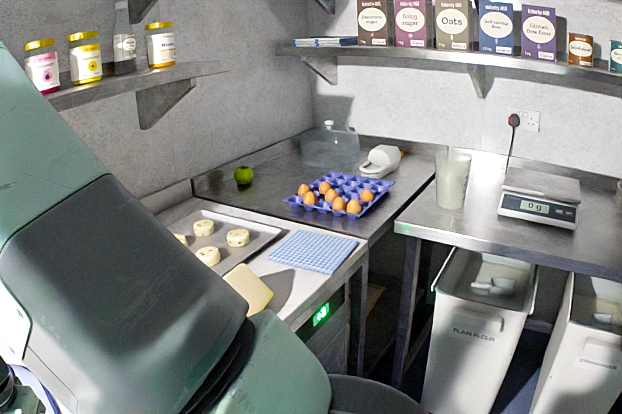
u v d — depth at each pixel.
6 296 0.120
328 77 1.878
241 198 1.459
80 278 0.131
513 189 1.235
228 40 1.517
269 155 1.837
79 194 0.151
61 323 0.119
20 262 0.119
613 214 1.183
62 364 0.126
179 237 1.137
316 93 2.043
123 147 1.234
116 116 1.187
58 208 0.140
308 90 2.035
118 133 1.207
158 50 1.062
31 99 0.157
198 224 1.210
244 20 1.562
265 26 1.674
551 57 1.227
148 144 1.316
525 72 1.458
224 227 1.251
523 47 1.273
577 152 1.439
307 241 1.130
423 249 1.934
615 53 1.072
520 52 1.422
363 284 1.277
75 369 0.122
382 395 0.200
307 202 1.317
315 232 1.200
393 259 2.137
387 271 2.184
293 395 0.160
